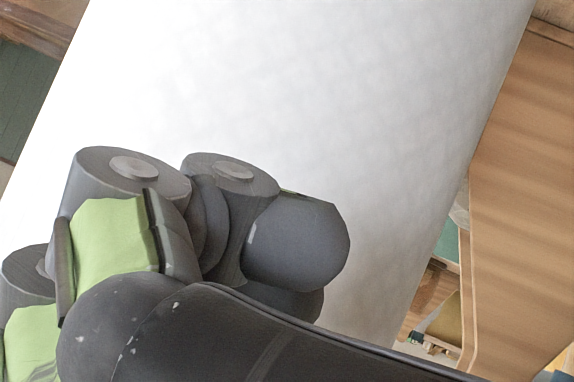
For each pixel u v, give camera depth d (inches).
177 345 4.16
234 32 11.72
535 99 23.50
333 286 11.95
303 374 4.06
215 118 11.62
